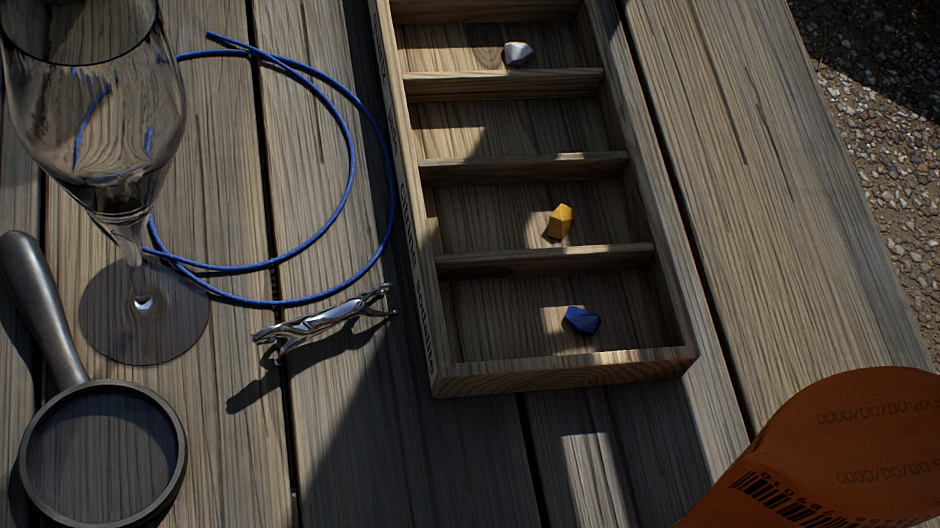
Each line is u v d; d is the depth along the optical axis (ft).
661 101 2.308
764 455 1.190
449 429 1.877
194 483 1.772
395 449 1.846
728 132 2.290
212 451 1.803
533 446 1.889
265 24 2.270
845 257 2.169
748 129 2.301
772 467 1.189
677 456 1.908
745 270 2.122
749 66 2.391
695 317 2.054
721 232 2.159
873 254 2.182
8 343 1.849
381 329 1.955
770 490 1.232
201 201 2.037
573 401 1.934
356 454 1.833
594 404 1.937
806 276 2.134
